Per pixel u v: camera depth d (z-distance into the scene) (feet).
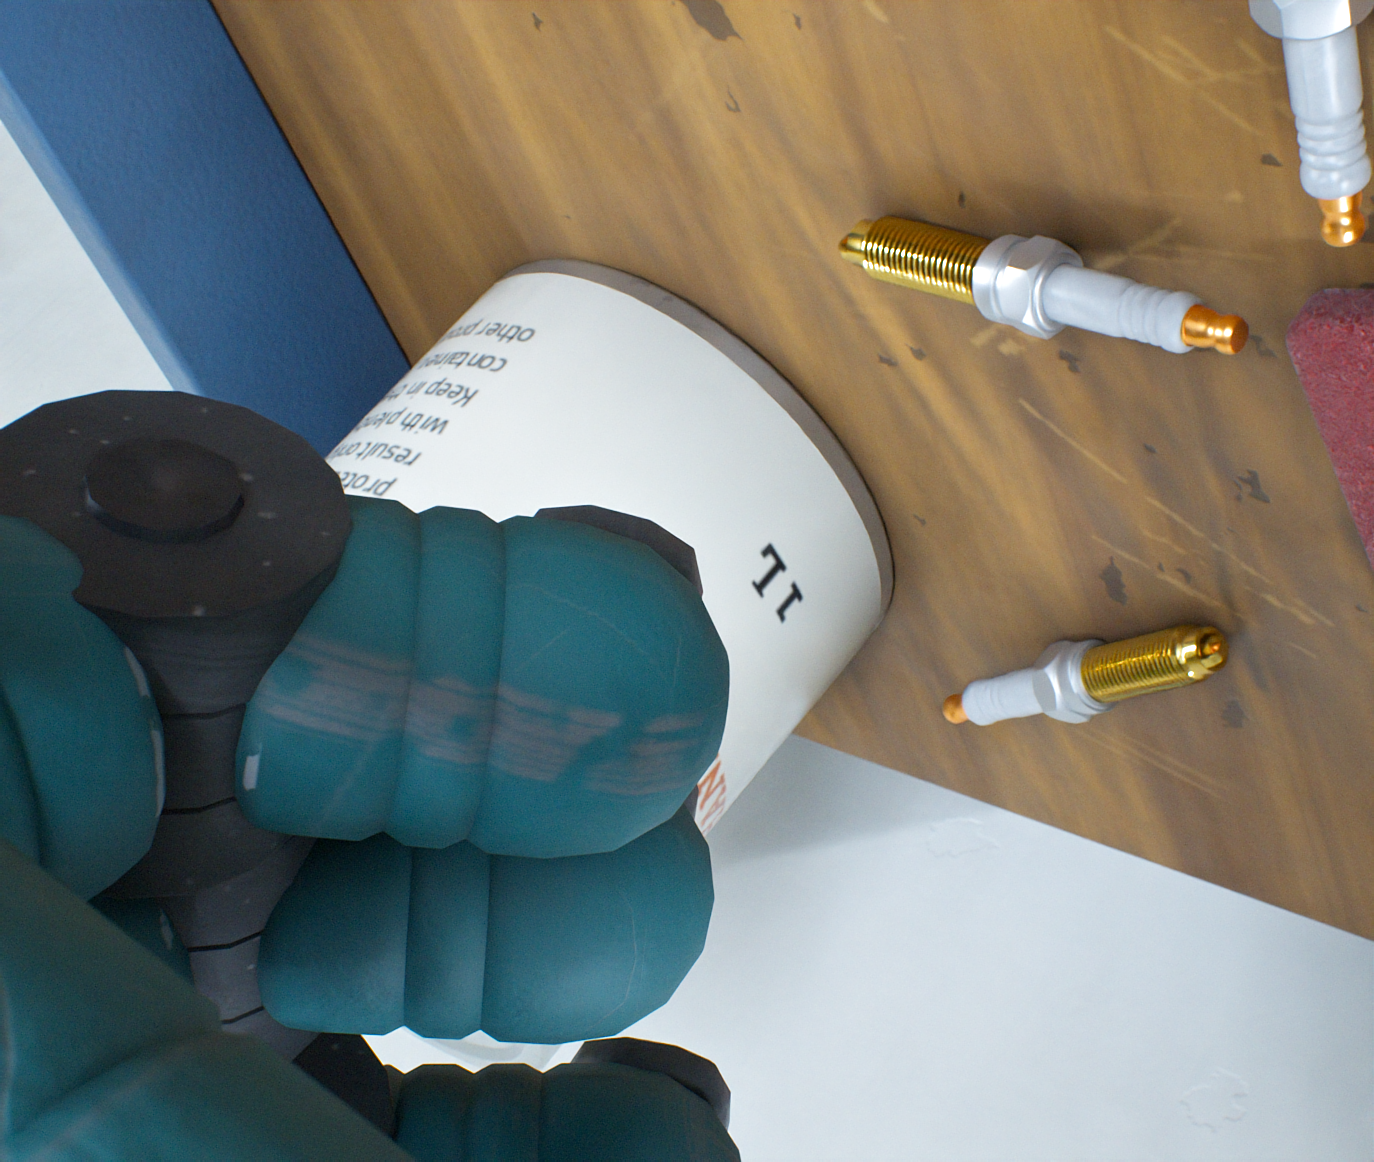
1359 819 1.392
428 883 0.327
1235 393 1.184
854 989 1.804
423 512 0.301
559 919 0.328
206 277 1.597
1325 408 1.104
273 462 0.292
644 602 0.291
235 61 1.574
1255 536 1.258
